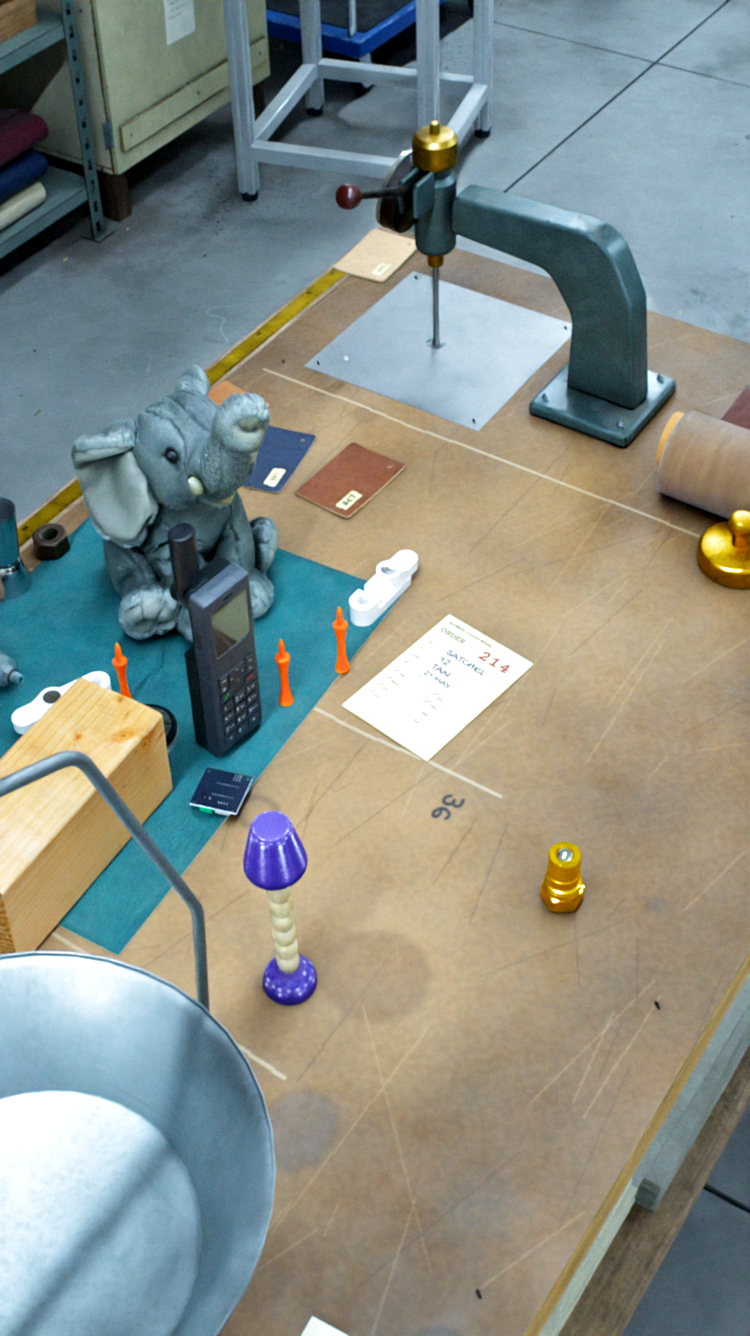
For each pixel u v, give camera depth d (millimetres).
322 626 1531
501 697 1458
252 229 3818
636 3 4693
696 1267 1979
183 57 3819
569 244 1657
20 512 3090
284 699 1454
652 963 1248
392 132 4148
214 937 1282
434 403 1781
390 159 3739
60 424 3288
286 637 1522
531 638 1511
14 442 3251
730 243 3700
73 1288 827
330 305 1931
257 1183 803
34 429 3280
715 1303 1945
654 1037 1201
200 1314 781
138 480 1436
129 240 3805
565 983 1238
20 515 3083
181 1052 876
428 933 1277
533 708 1447
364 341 1873
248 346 1874
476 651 1499
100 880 1325
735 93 4251
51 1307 820
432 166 1699
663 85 4296
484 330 1880
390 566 1548
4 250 3572
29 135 3550
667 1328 1926
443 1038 1208
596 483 1671
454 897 1301
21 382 3401
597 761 1399
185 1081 874
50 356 3467
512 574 1575
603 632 1513
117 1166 876
